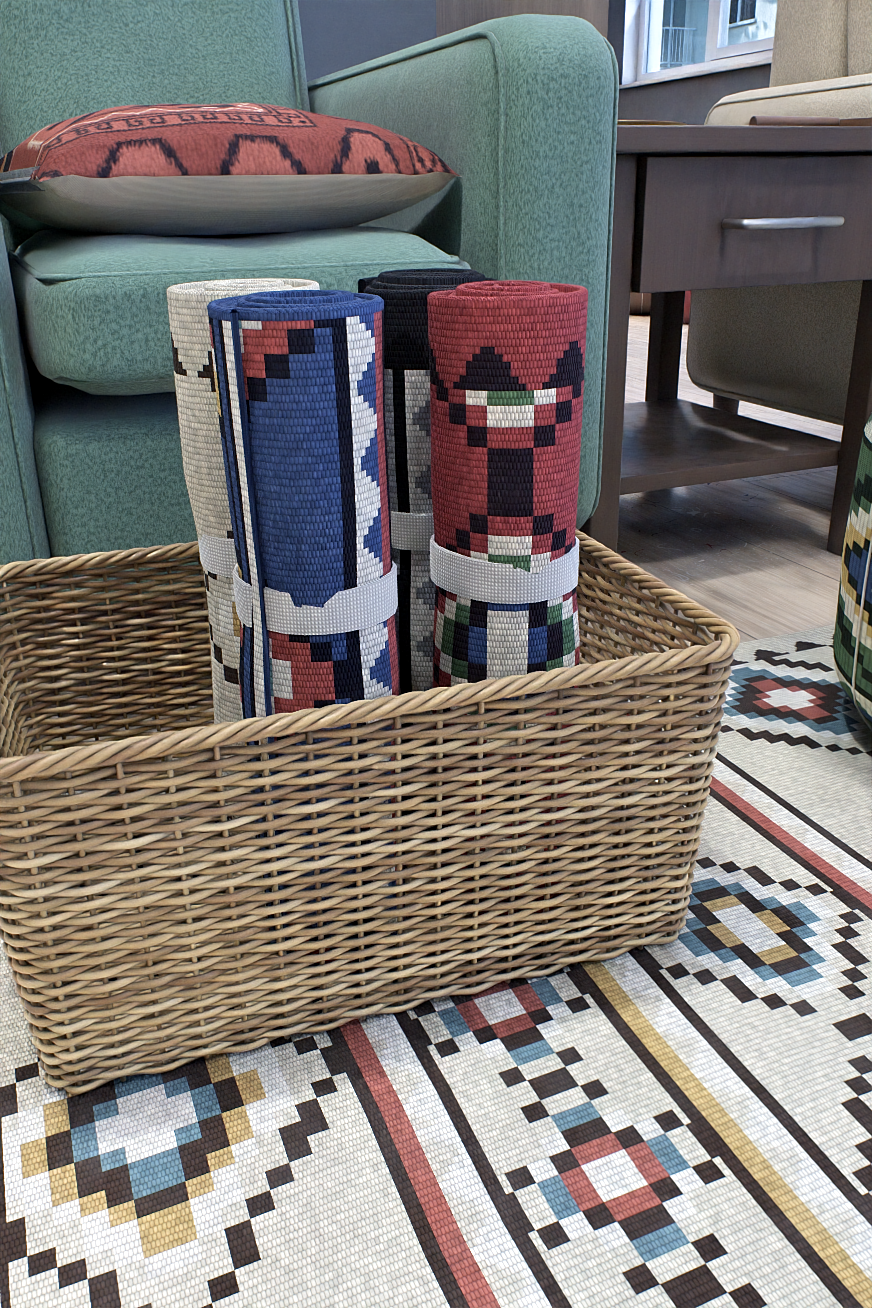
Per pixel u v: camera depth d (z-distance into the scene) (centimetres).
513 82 87.3
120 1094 58.6
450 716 55.5
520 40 86.8
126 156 81.7
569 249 93.5
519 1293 47.6
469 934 62.8
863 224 122.7
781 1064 59.8
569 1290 47.7
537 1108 57.2
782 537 151.3
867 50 155.7
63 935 53.6
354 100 114.3
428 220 101.6
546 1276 48.3
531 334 55.8
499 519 59.7
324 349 51.8
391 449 69.2
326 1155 54.6
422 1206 51.8
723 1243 49.7
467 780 57.8
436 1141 55.3
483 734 56.6
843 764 90.7
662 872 66.3
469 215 94.0
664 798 63.2
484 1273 48.5
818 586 132.5
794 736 95.5
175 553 78.5
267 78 120.6
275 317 51.0
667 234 113.3
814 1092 57.9
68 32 111.2
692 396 255.6
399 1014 64.0
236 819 54.1
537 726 57.9
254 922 57.5
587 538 78.5
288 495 54.4
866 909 72.5
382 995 62.8
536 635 62.9
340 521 55.3
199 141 84.3
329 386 52.5
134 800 51.5
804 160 116.6
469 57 90.3
